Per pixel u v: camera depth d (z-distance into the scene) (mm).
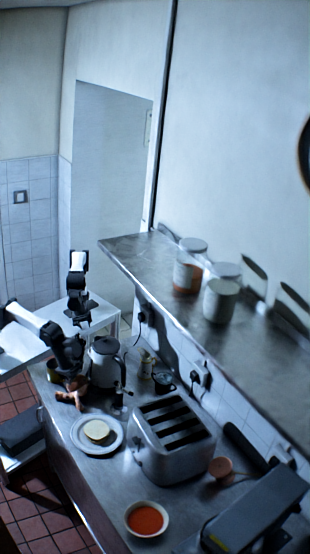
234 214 1385
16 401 2798
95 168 2647
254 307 1381
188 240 1363
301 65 998
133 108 2821
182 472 1420
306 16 919
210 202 1479
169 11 1363
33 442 2337
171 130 1579
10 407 2743
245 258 1387
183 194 1607
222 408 1675
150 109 2894
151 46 1556
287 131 1110
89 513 1748
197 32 1305
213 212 1477
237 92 1233
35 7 2056
